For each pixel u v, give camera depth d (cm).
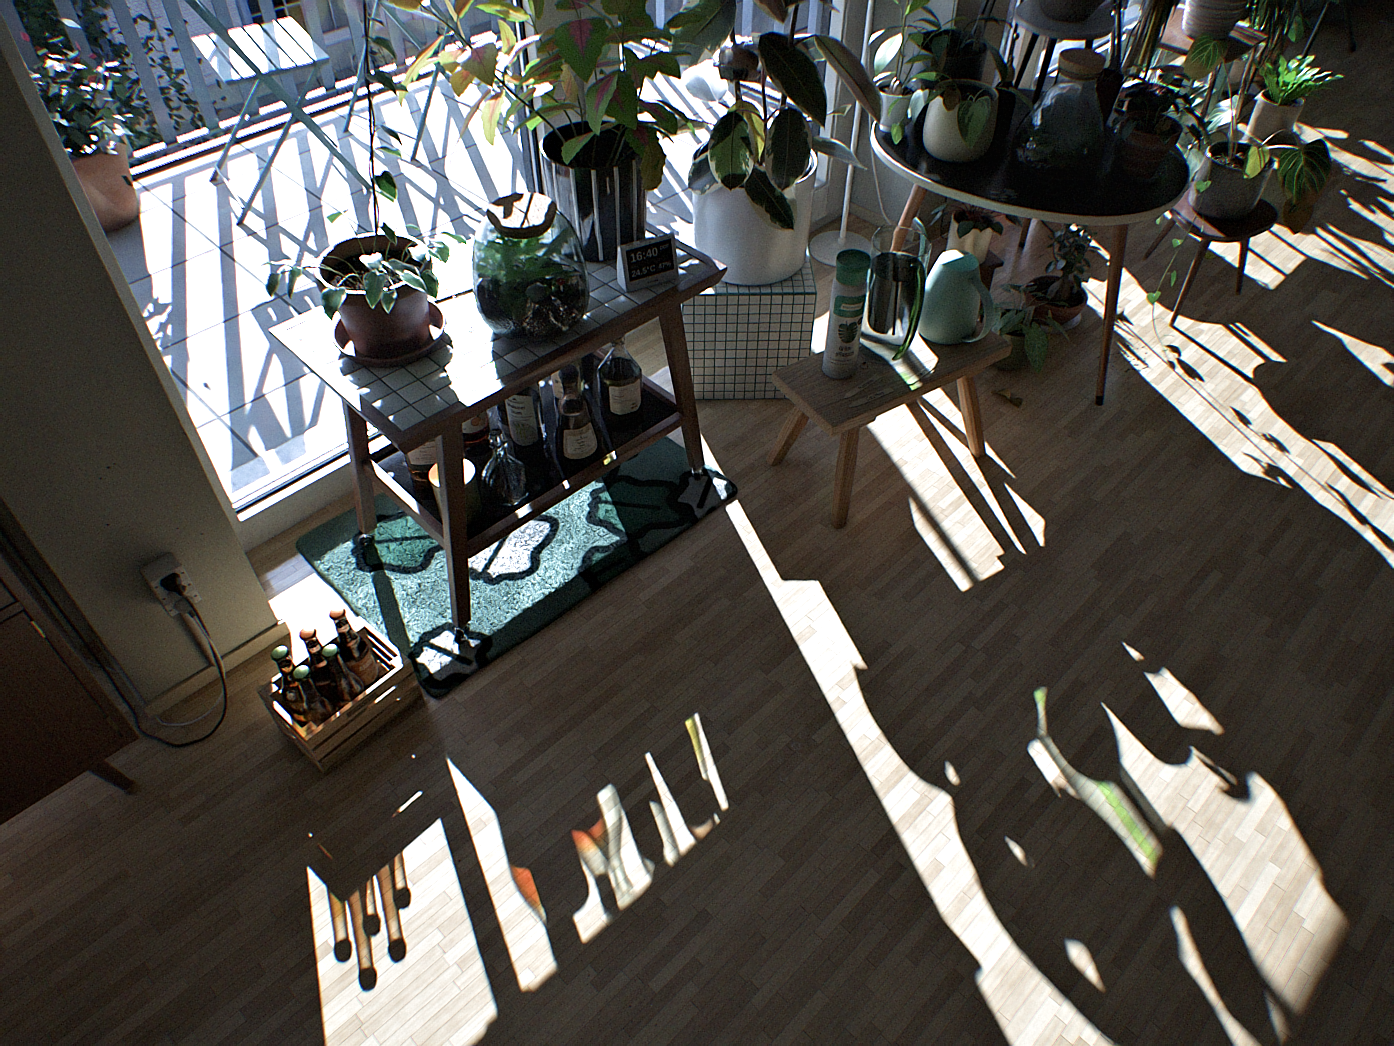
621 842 179.1
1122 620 214.3
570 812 183.0
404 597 216.3
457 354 178.2
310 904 170.8
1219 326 288.9
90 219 165.4
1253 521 234.8
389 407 168.1
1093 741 193.7
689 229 260.7
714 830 180.7
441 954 165.2
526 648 208.5
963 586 220.6
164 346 284.7
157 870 174.7
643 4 170.6
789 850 178.2
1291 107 360.0
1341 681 203.5
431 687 200.5
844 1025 157.9
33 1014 158.0
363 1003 159.8
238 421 262.3
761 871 175.5
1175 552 227.9
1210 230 272.1
